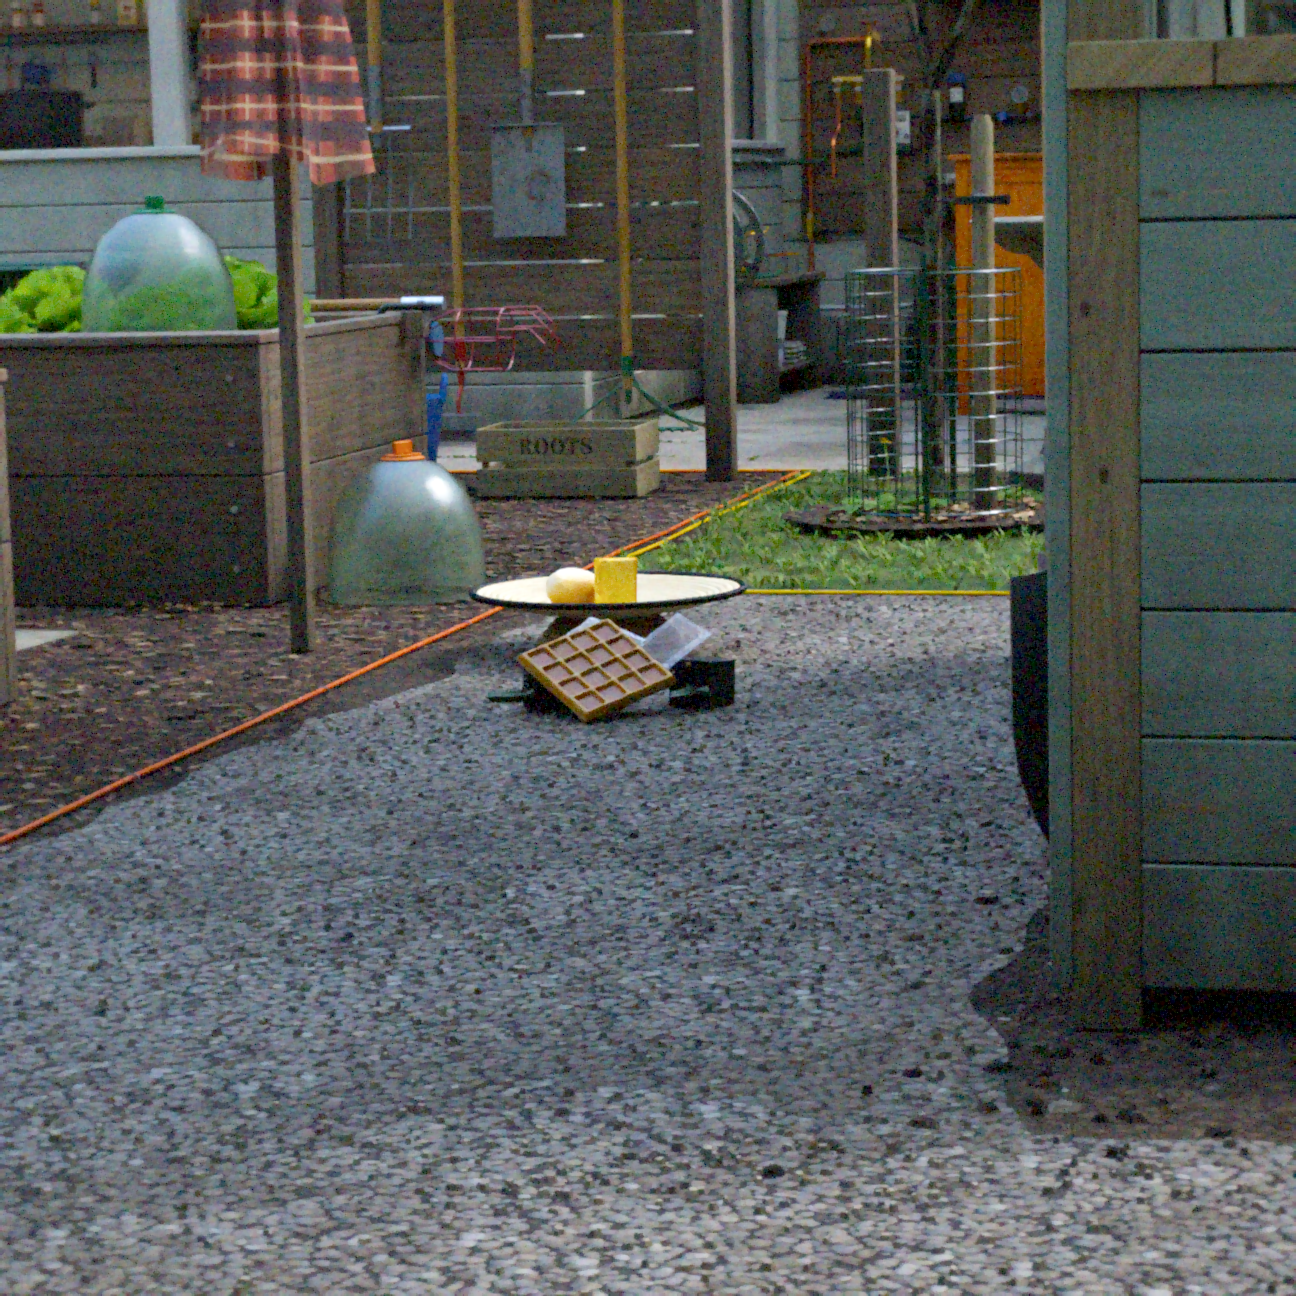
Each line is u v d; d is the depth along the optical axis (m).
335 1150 2.644
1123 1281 2.285
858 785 4.182
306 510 5.493
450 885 3.640
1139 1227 2.402
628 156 8.470
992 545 6.805
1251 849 2.900
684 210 8.455
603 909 3.501
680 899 3.541
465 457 9.439
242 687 5.148
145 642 5.696
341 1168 2.595
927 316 7.258
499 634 5.688
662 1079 2.830
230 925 3.468
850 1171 2.554
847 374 7.283
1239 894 2.908
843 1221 2.432
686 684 4.832
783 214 12.773
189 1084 2.851
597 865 3.702
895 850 3.772
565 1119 2.716
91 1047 2.983
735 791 4.161
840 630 5.627
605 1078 2.838
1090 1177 2.525
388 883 3.659
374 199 8.644
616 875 3.672
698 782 4.230
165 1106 2.784
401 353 6.871
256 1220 2.468
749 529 7.090
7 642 5.021
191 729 4.755
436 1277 2.329
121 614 6.069
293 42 5.240
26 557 6.227
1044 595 3.359
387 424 6.786
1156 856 2.921
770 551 6.866
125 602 6.193
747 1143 2.627
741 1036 2.966
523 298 8.587
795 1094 2.774
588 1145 2.641
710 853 3.780
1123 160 2.844
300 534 5.486
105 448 6.158
